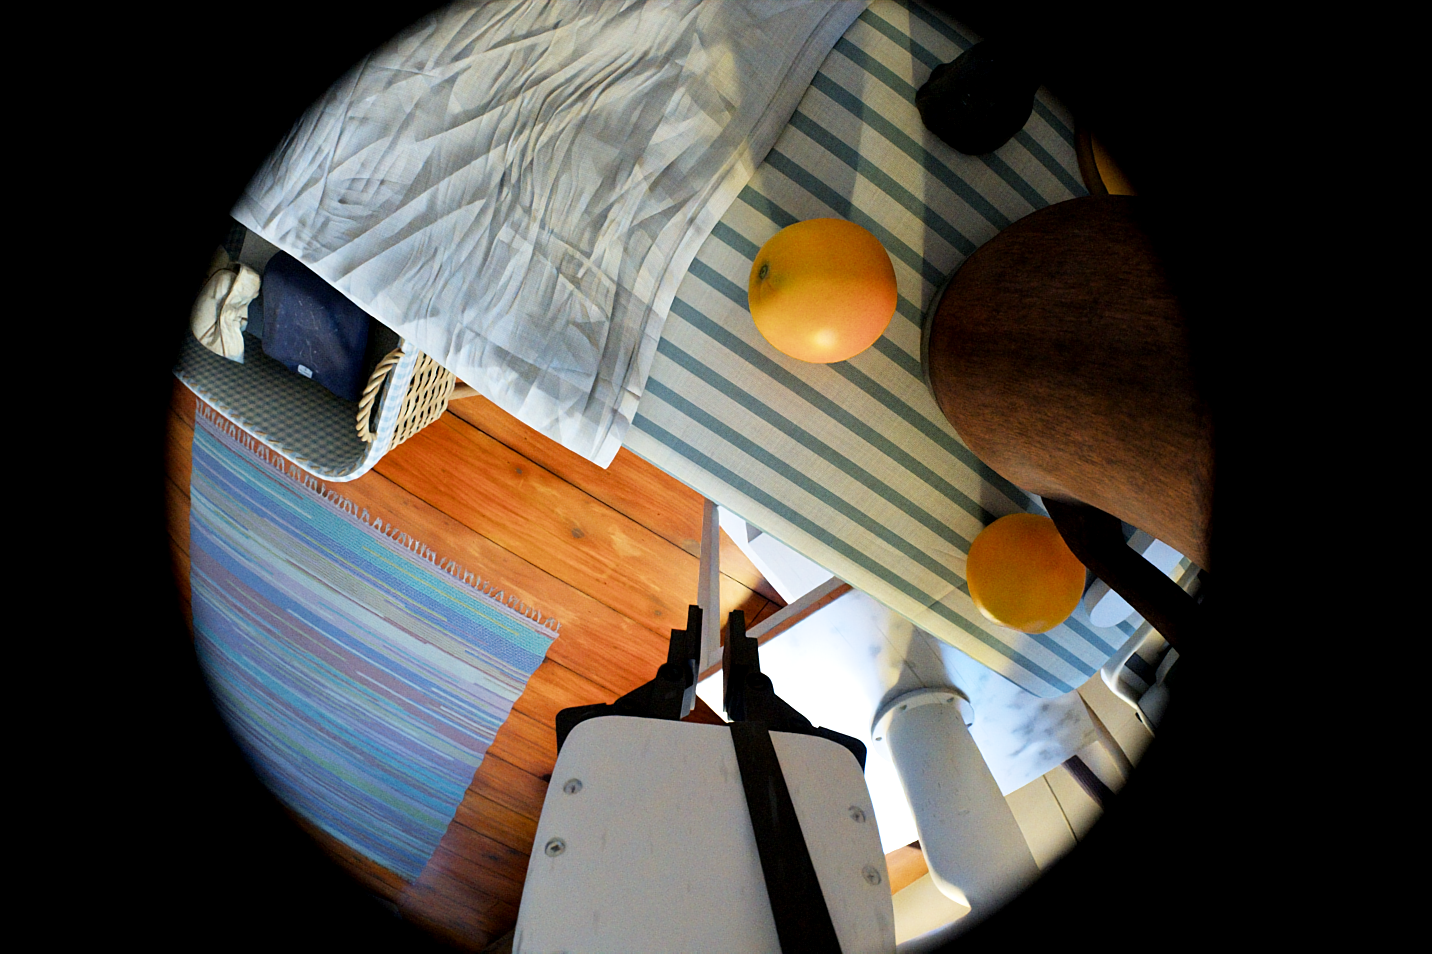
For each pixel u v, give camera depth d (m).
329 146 0.222
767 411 0.264
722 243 0.236
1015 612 0.232
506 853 1.848
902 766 0.464
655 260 0.236
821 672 0.502
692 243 0.233
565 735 0.158
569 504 1.242
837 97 0.208
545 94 0.213
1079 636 0.305
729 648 0.202
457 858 1.906
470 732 1.569
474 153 0.224
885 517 0.282
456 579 1.346
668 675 0.182
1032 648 0.310
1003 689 0.501
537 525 1.270
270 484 1.277
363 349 0.521
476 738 1.577
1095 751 0.855
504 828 1.776
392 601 1.389
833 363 0.253
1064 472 0.149
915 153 0.215
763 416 0.265
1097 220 0.128
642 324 0.247
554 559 1.304
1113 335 0.112
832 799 0.127
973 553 0.258
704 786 0.127
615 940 0.087
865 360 0.251
